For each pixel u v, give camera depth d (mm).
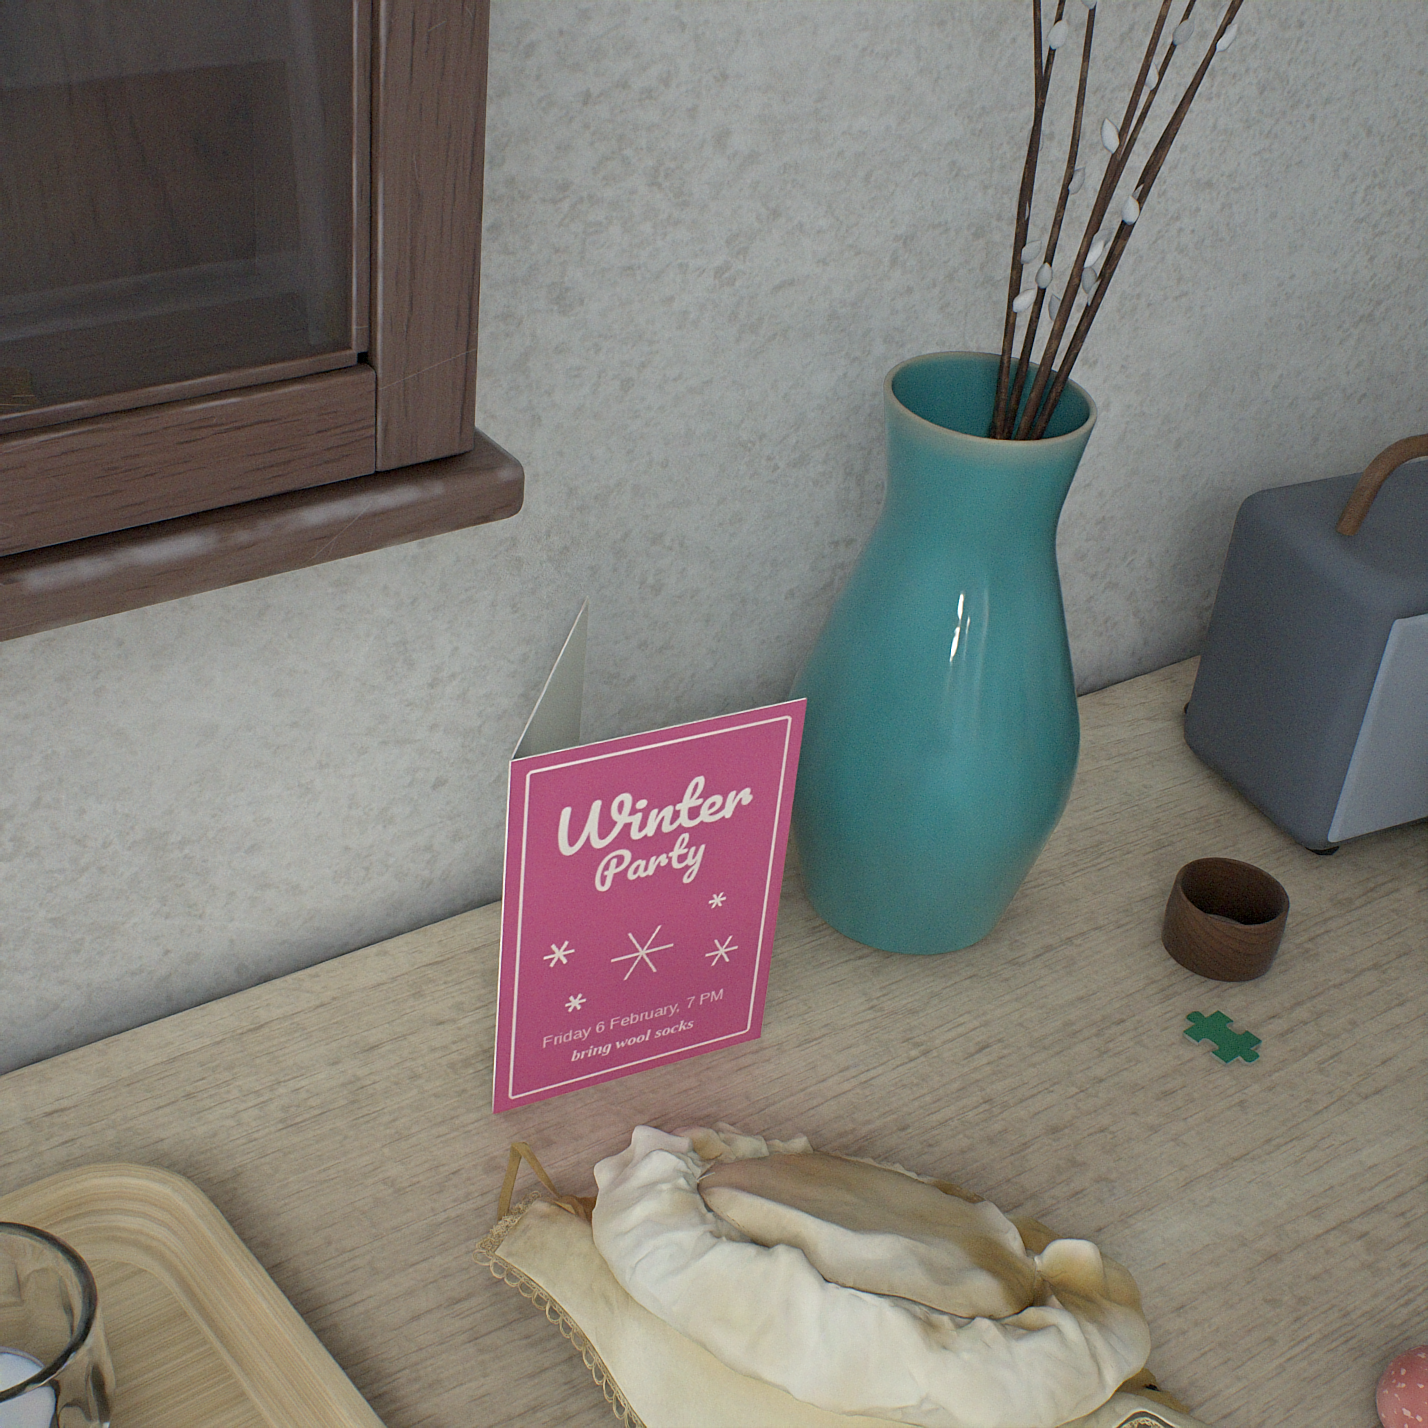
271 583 730
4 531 522
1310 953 870
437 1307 680
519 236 719
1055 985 839
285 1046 771
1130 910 883
